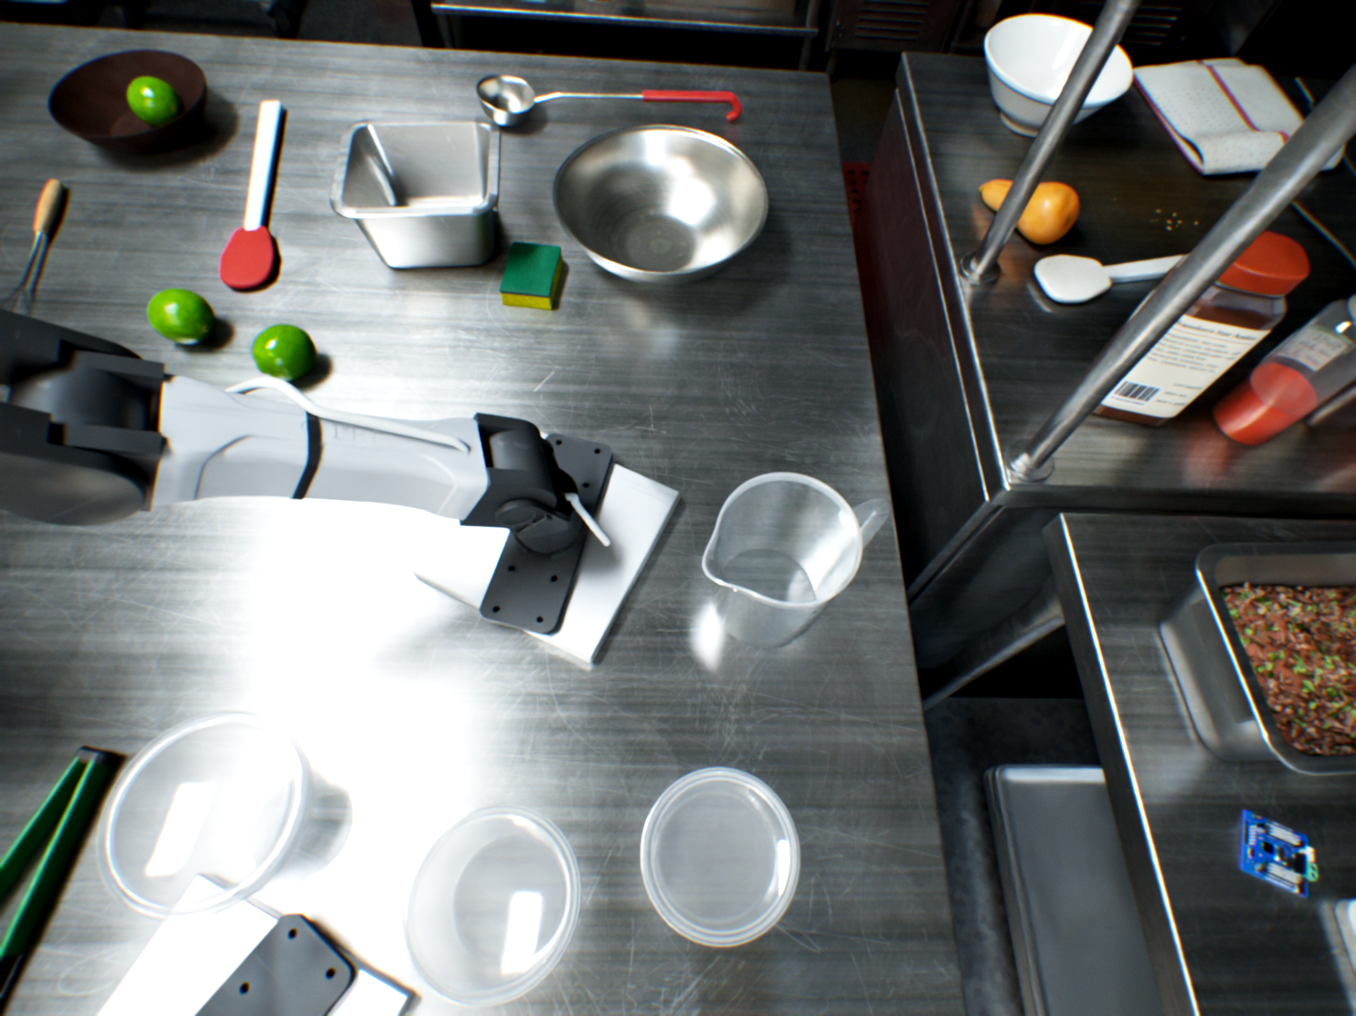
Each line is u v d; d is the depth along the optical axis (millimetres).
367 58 1036
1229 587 618
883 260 1117
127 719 596
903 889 570
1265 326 625
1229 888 547
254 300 813
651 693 631
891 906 564
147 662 618
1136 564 675
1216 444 747
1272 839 564
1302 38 2143
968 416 796
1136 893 572
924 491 919
